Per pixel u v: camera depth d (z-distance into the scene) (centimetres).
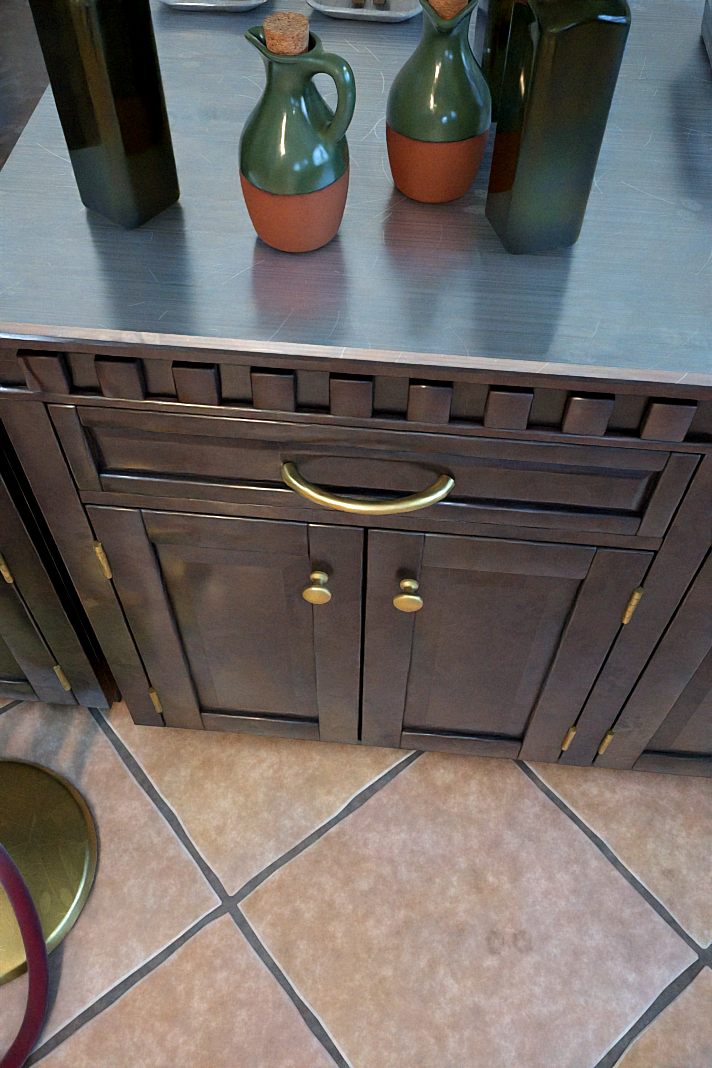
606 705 113.4
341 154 66.3
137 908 125.4
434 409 73.7
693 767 125.4
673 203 76.3
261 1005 118.7
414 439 77.5
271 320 67.4
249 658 112.4
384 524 88.0
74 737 139.7
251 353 67.1
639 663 104.4
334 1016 118.0
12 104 94.9
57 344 67.9
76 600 114.9
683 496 80.8
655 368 65.0
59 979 120.2
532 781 136.6
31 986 116.8
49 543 104.5
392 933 123.9
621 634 99.7
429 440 77.5
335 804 134.1
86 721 141.2
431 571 94.3
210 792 134.9
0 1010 118.0
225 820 132.6
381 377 72.9
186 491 86.3
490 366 66.1
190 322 67.2
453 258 71.8
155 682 119.8
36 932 119.1
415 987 120.1
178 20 93.3
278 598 100.6
